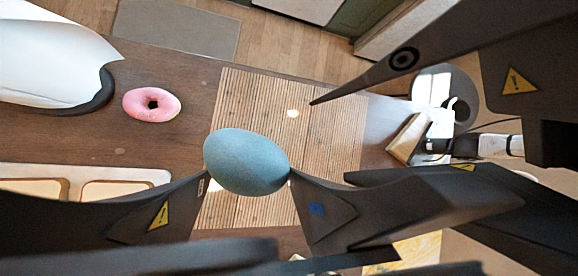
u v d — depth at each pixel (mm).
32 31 185
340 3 1124
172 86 336
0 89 192
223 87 362
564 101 52
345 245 63
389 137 486
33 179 260
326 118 430
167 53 335
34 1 955
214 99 357
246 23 1282
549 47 51
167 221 69
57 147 287
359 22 1270
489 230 55
